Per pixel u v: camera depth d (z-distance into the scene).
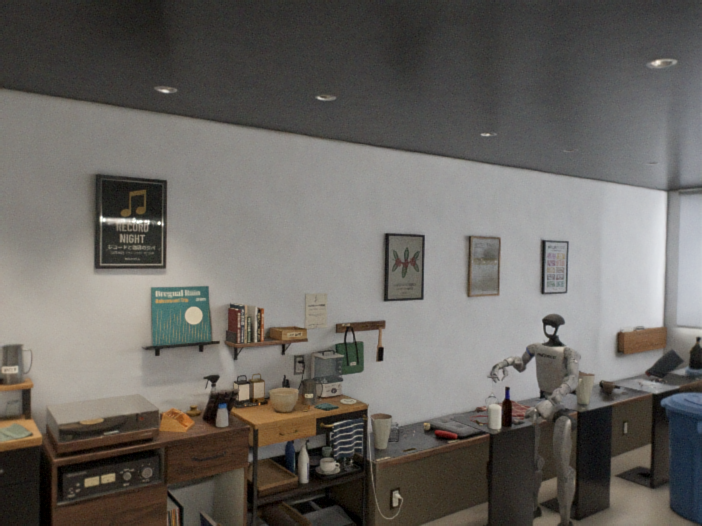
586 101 2.661
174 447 2.687
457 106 2.793
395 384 4.032
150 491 2.627
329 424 3.216
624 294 5.748
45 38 1.977
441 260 4.259
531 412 3.254
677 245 6.121
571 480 3.489
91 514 2.482
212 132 3.202
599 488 3.783
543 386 3.585
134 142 2.960
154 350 3.049
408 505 3.504
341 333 3.751
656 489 4.180
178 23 1.824
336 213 3.702
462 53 2.052
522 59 2.104
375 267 3.900
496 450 3.176
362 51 2.050
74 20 1.815
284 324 3.502
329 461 3.378
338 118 3.090
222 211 3.250
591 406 3.774
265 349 3.432
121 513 2.555
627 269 5.768
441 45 1.977
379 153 3.892
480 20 1.759
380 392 3.955
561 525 3.489
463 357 4.424
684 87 2.415
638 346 5.807
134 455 2.676
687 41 1.900
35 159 2.701
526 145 3.760
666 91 2.478
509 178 4.680
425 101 2.711
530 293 4.879
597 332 5.487
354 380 3.823
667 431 4.279
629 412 4.971
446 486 3.690
